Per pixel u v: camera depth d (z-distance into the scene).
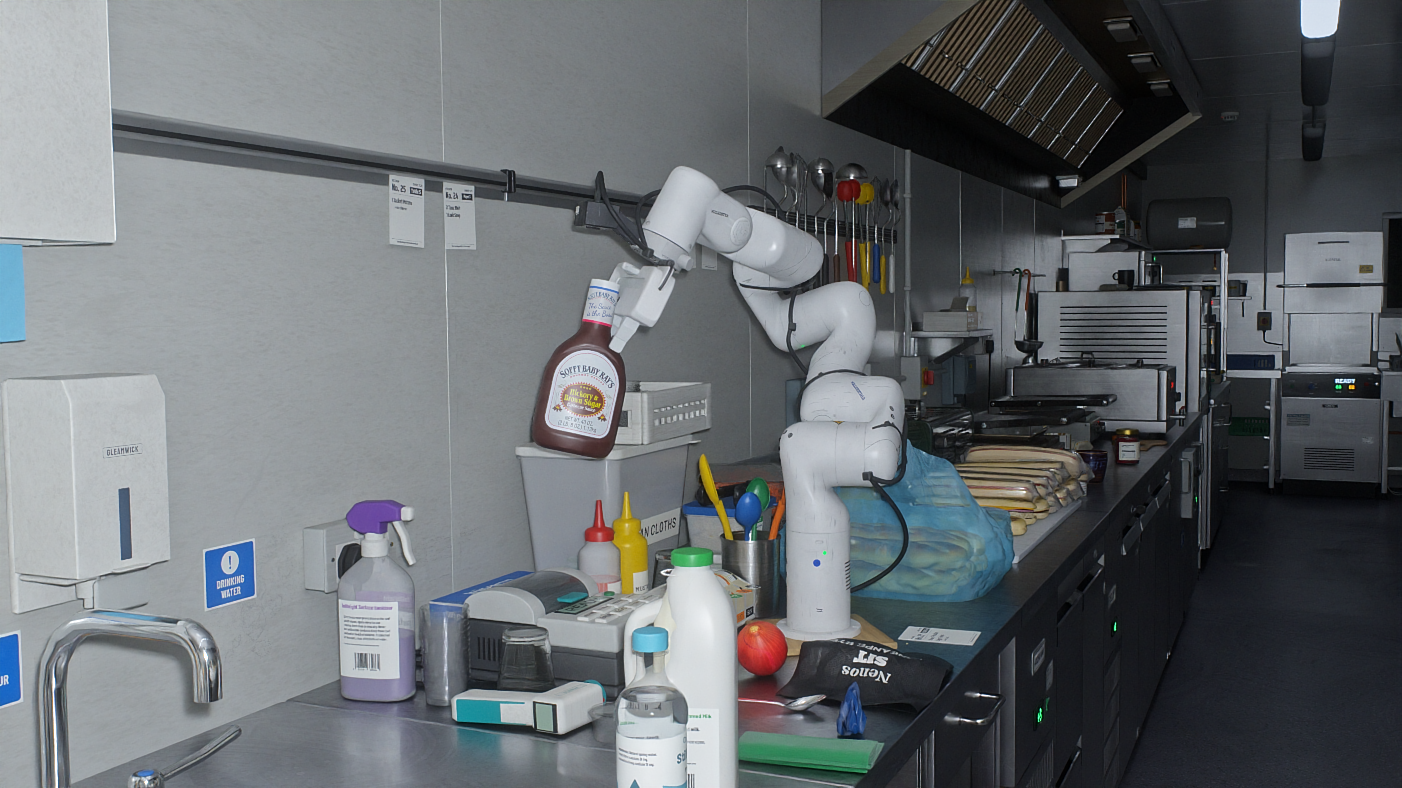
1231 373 9.524
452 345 2.004
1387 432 9.159
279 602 1.675
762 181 3.136
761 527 2.264
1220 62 5.911
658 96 2.627
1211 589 6.363
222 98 1.572
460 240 2.009
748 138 3.052
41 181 1.190
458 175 1.983
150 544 1.354
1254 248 10.050
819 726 1.538
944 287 4.738
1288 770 3.893
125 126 1.423
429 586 1.963
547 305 2.255
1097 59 5.578
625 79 2.498
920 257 4.436
